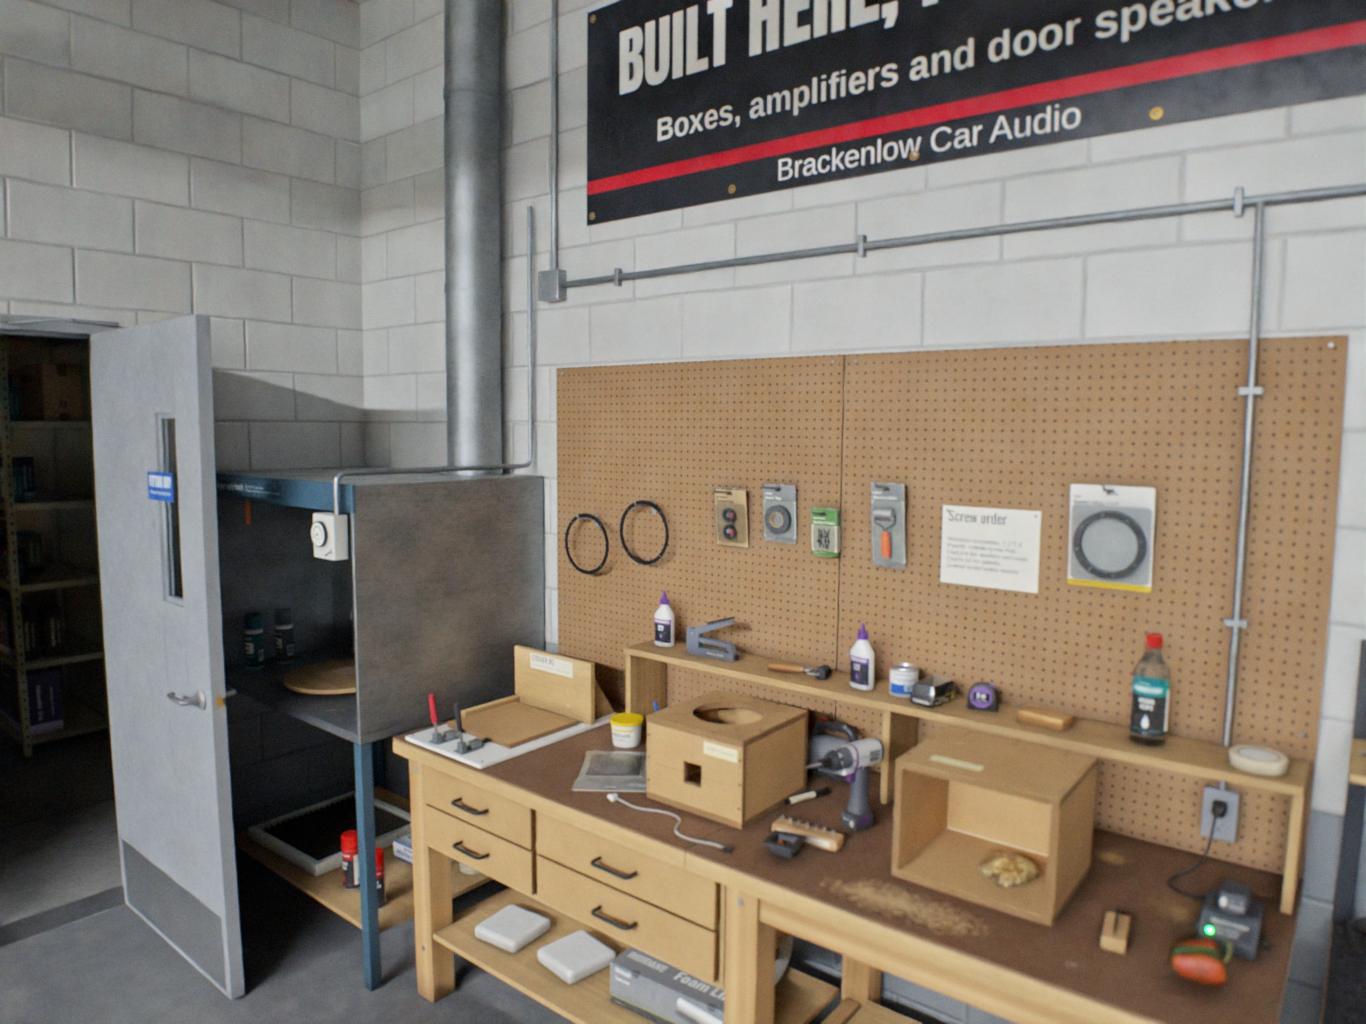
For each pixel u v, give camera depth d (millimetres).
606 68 2949
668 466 2876
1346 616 1801
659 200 2848
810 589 2579
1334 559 1809
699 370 2773
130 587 2985
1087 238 2068
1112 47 1996
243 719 3627
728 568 2756
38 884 3402
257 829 3468
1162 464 1983
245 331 3534
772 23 2545
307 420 3768
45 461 5509
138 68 3147
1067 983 1519
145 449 2822
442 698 2971
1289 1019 1904
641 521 2964
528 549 3230
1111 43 1997
